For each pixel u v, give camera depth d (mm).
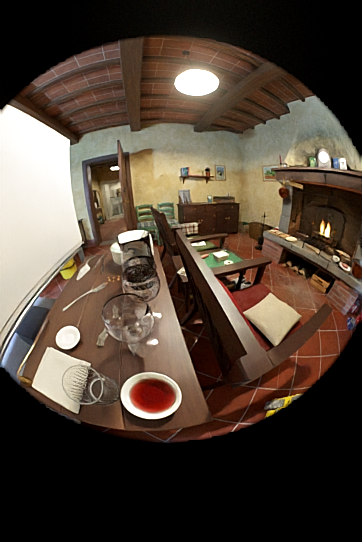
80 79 431
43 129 287
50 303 885
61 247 574
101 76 523
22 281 264
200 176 2653
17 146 180
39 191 393
